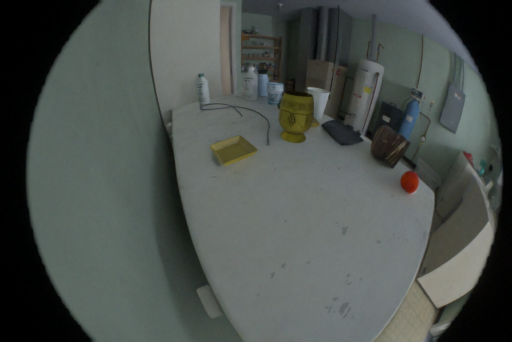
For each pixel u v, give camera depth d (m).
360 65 1.619
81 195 0.059
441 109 0.932
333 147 0.383
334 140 0.414
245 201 0.246
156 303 0.099
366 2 0.631
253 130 0.435
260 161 0.326
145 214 0.207
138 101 0.295
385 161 0.324
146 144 0.332
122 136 0.182
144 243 0.160
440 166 1.242
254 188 0.268
